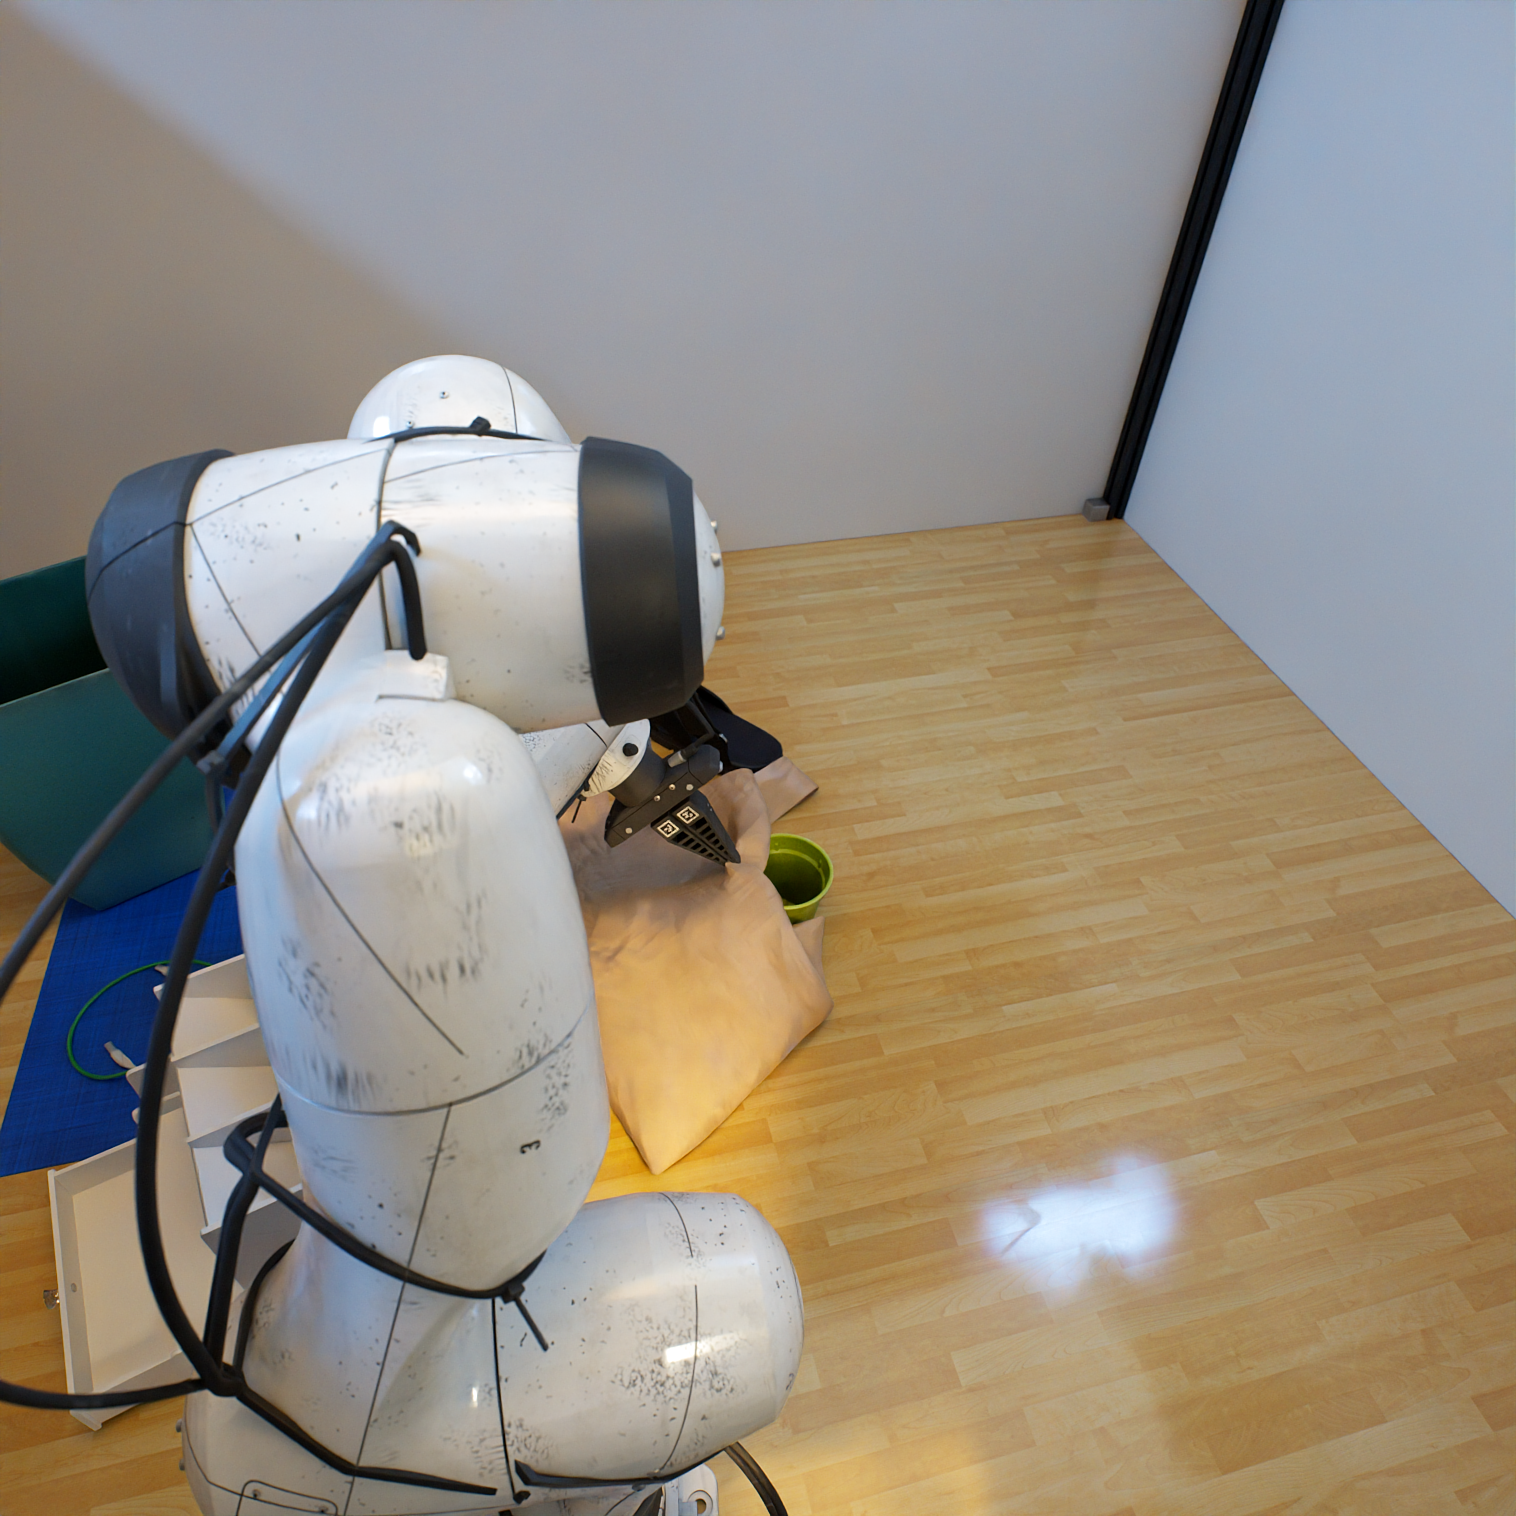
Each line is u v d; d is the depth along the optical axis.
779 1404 0.431
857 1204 0.837
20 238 1.071
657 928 0.937
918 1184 0.851
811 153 1.202
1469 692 1.088
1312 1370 0.759
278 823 0.290
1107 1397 0.742
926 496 1.564
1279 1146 0.885
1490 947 1.048
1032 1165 0.866
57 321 1.130
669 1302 0.417
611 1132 0.875
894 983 0.994
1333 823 1.169
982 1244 0.817
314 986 0.299
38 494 1.247
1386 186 1.096
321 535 0.329
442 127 1.096
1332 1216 0.842
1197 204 1.336
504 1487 0.400
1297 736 1.277
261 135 1.063
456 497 0.336
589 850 1.085
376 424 0.421
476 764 0.306
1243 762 1.239
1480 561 1.054
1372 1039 0.965
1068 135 1.260
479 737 0.315
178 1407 0.719
